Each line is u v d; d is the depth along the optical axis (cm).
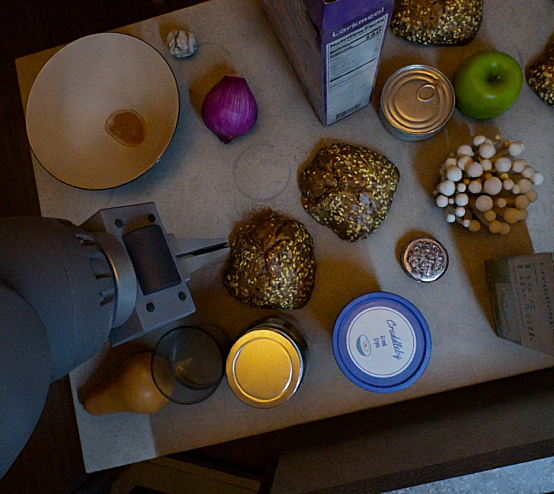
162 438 63.6
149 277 36.5
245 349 50.8
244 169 67.2
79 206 69.2
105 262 32.8
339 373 62.2
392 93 62.7
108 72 66.6
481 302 61.4
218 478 119.6
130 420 64.4
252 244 62.2
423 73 62.7
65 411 140.0
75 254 30.8
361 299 52.3
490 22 66.0
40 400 24.6
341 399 61.8
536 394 59.9
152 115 67.7
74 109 66.9
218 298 65.2
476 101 59.1
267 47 69.2
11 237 28.7
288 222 64.0
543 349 47.2
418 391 60.9
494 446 48.1
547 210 62.0
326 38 42.2
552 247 61.3
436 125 61.6
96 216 37.3
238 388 50.3
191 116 69.1
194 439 63.2
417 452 51.3
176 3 78.3
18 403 22.8
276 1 53.6
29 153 152.0
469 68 59.0
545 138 63.2
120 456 64.0
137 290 36.4
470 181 61.4
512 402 59.2
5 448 22.6
